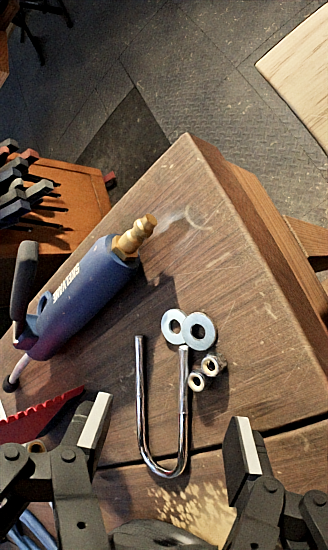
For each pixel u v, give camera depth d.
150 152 1.343
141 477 0.212
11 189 0.847
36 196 0.931
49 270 1.238
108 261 0.176
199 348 0.171
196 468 0.180
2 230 0.966
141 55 1.347
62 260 1.186
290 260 0.195
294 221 0.254
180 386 0.176
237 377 0.161
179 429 0.179
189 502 0.185
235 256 0.158
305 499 0.092
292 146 0.965
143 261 0.197
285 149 0.980
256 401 0.154
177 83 1.231
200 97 1.167
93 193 1.350
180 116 1.233
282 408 0.145
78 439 0.112
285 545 0.091
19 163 0.855
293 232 0.235
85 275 0.186
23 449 0.095
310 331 0.146
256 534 0.073
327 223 0.916
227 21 1.058
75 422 0.120
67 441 0.109
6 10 0.309
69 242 1.154
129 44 1.393
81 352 0.245
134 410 0.211
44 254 1.052
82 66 1.632
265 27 0.967
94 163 1.583
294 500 0.097
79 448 0.102
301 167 0.953
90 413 0.122
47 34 1.895
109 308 0.220
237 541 0.071
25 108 2.070
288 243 0.212
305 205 0.956
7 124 2.268
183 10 1.180
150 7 1.295
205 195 0.167
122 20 1.417
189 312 0.178
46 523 0.340
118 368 0.218
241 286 0.157
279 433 0.149
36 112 1.964
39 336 0.230
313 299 0.190
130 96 1.402
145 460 0.199
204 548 0.073
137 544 0.072
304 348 0.138
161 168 0.184
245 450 0.117
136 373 0.198
